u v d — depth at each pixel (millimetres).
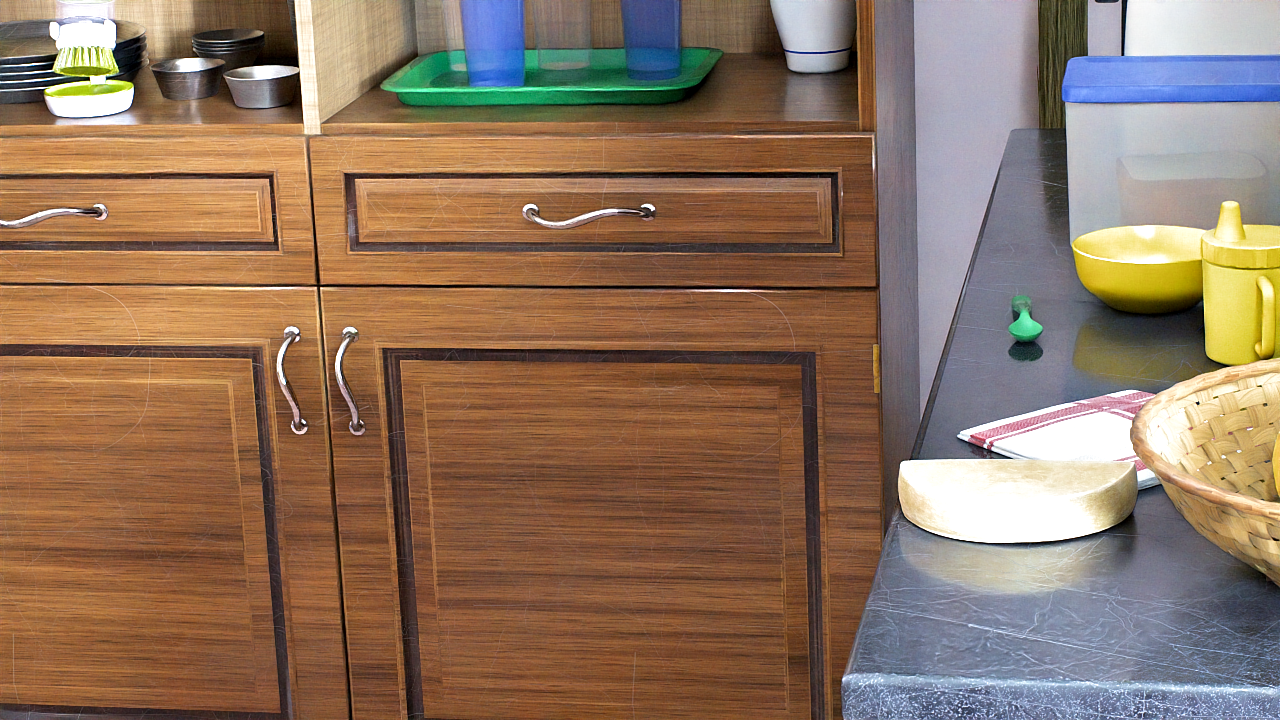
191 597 3099
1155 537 1636
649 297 2907
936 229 3275
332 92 2983
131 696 3150
